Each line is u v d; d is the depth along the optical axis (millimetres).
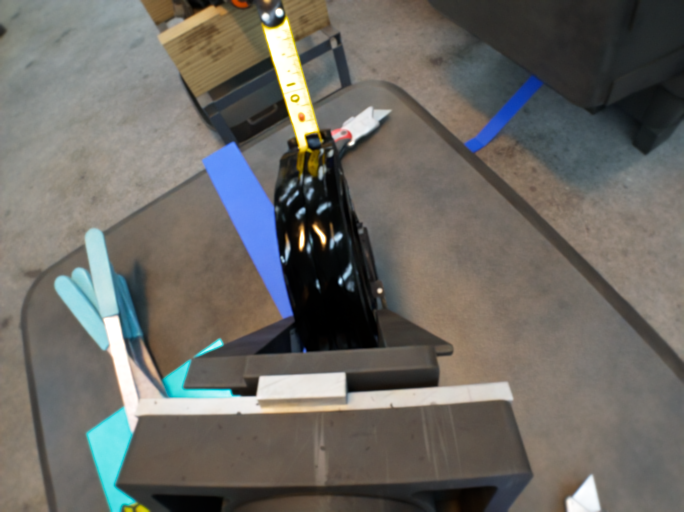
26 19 2667
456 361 328
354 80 1523
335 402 96
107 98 1836
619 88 692
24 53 2359
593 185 1116
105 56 2048
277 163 472
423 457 85
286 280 172
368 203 420
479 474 81
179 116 1639
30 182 1663
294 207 178
